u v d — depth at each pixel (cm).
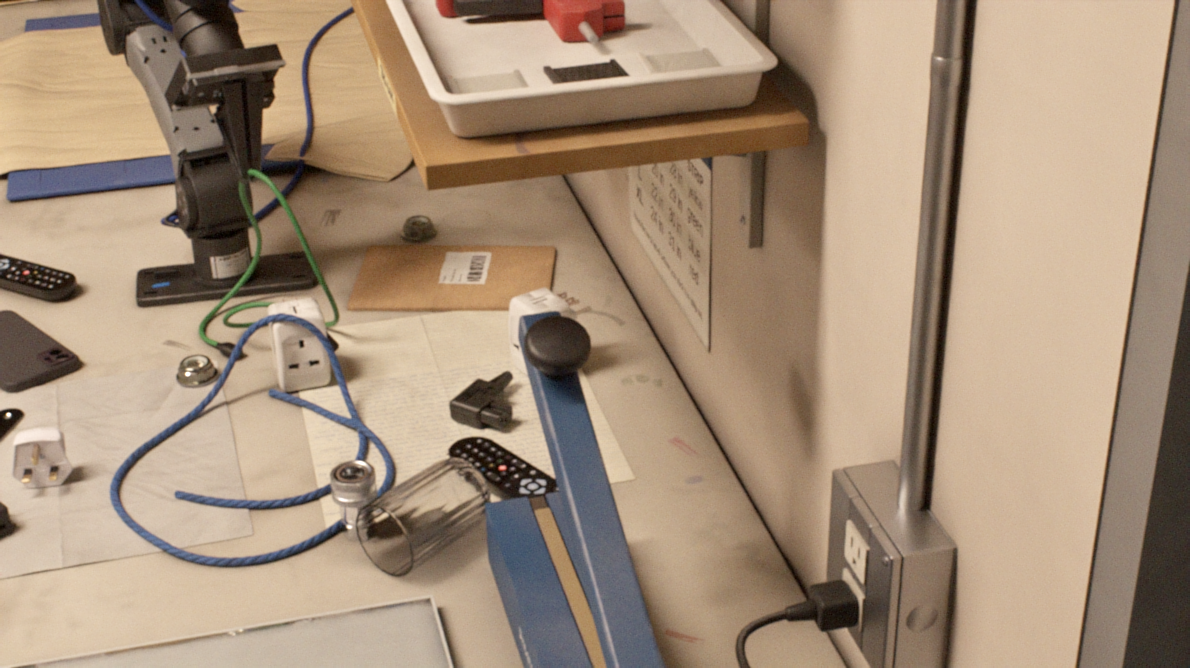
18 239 198.6
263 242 196.7
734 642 133.9
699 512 149.0
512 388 167.5
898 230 111.0
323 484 153.7
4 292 187.2
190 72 162.5
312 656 131.2
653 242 173.3
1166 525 86.0
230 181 178.7
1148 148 80.2
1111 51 82.3
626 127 120.1
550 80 126.8
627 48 132.9
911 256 109.5
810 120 124.3
